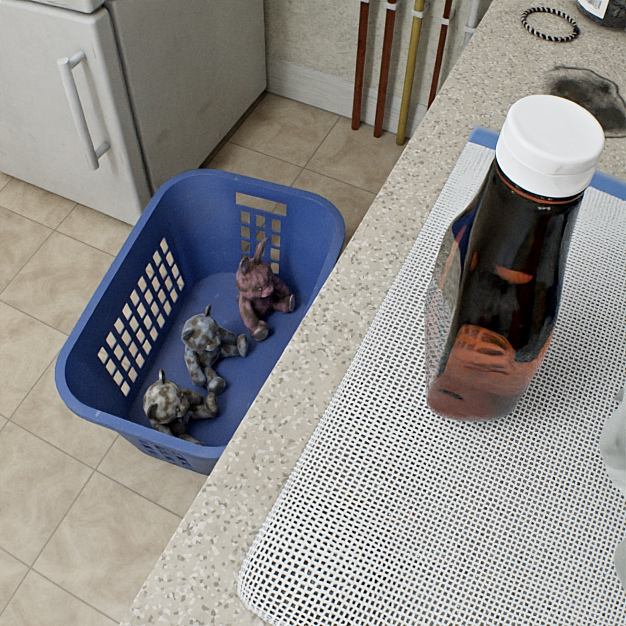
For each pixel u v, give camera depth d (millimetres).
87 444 1359
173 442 1074
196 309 1530
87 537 1255
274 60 1844
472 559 353
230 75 1674
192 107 1570
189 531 363
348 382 412
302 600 343
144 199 1543
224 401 1408
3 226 1675
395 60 1665
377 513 368
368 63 1711
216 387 1382
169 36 1361
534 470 380
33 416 1392
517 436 391
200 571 351
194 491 1307
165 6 1301
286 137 1835
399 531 362
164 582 347
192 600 342
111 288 1251
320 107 1900
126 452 1350
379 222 479
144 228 1319
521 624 332
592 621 330
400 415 399
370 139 1830
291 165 1777
